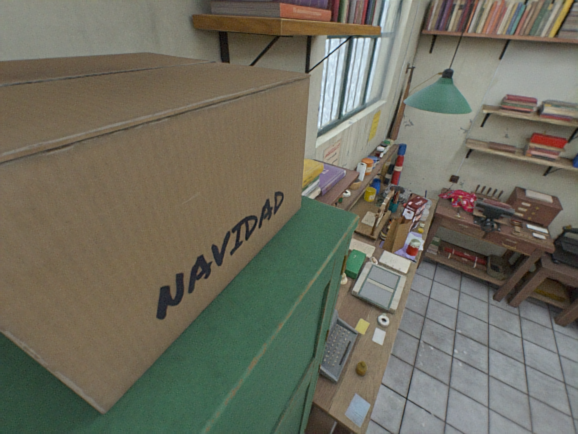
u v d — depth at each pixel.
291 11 0.497
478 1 2.075
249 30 0.486
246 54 0.710
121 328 0.197
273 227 0.381
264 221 0.348
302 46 0.917
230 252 0.295
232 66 0.348
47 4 0.366
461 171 2.867
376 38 1.676
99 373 0.192
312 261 0.359
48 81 0.231
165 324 0.239
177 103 0.186
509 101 2.205
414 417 1.932
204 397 0.224
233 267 0.316
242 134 0.249
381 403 1.994
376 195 2.709
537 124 2.352
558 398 2.079
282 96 0.289
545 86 2.207
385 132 2.633
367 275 1.765
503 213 2.411
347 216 0.447
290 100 0.307
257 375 0.280
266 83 0.263
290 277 0.334
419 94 1.094
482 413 1.972
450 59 2.441
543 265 2.404
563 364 2.298
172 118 0.177
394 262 1.909
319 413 1.752
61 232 0.140
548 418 1.966
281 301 0.305
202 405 0.219
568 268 2.388
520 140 2.471
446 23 2.189
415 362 2.252
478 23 2.077
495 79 2.348
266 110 0.271
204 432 0.206
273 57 0.807
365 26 0.754
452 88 1.047
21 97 0.182
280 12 0.471
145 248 0.193
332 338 1.427
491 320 2.619
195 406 0.219
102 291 0.173
